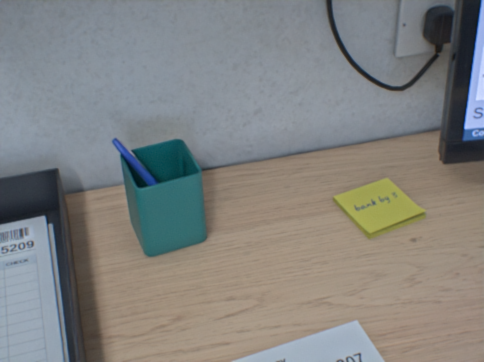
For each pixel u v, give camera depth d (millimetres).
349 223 821
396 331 697
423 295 733
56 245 800
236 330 704
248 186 879
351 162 911
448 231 806
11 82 783
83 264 781
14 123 813
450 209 835
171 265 776
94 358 682
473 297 729
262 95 872
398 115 943
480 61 706
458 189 864
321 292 740
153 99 839
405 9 839
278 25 822
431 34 840
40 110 812
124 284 756
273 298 735
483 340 686
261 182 885
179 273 766
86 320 719
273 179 889
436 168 897
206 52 820
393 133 959
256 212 841
